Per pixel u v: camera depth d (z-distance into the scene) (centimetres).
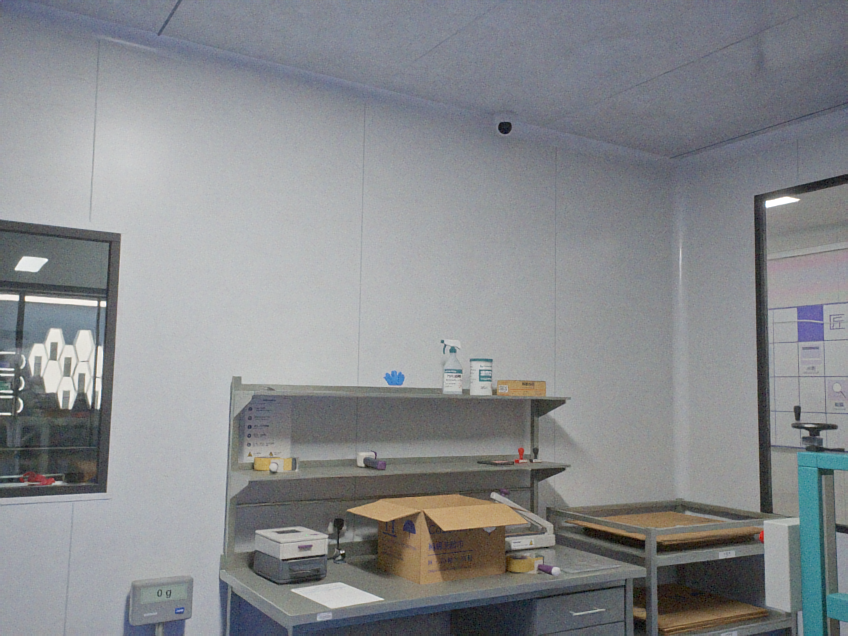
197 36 318.7
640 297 454.4
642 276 456.3
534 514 376.7
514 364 404.9
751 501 421.5
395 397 368.1
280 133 347.5
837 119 393.5
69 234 300.8
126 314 309.5
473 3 287.0
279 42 322.2
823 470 225.4
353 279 361.0
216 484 323.0
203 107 330.7
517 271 409.9
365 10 293.8
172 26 310.6
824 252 642.3
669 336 464.4
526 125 414.0
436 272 384.3
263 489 332.9
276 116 347.1
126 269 310.6
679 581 450.2
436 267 384.5
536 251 417.3
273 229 342.8
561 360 421.1
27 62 297.9
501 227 406.5
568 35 311.0
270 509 333.9
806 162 406.9
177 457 315.8
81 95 306.7
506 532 391.7
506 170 410.6
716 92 366.6
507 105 386.6
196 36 318.7
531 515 375.2
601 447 431.5
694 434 455.2
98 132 308.9
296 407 342.8
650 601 345.7
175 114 324.6
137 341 310.9
